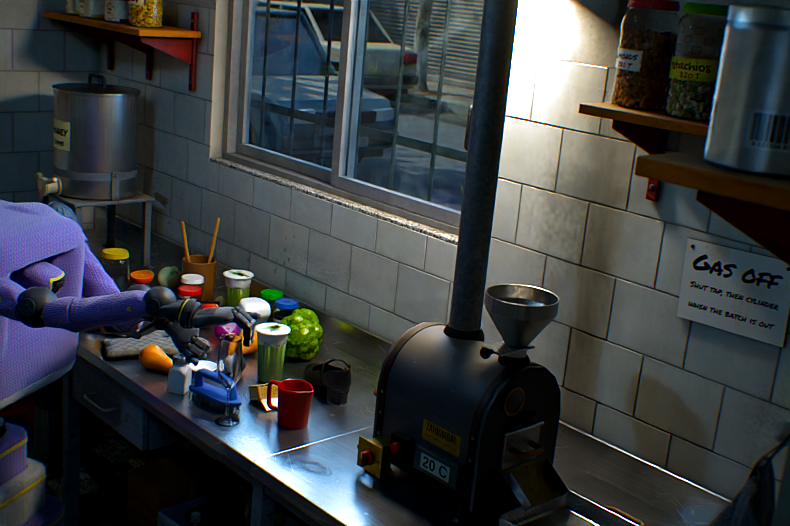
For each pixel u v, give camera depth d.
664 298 2.215
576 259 2.379
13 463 2.754
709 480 2.184
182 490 3.182
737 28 0.951
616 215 2.282
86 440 3.844
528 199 2.465
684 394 2.205
